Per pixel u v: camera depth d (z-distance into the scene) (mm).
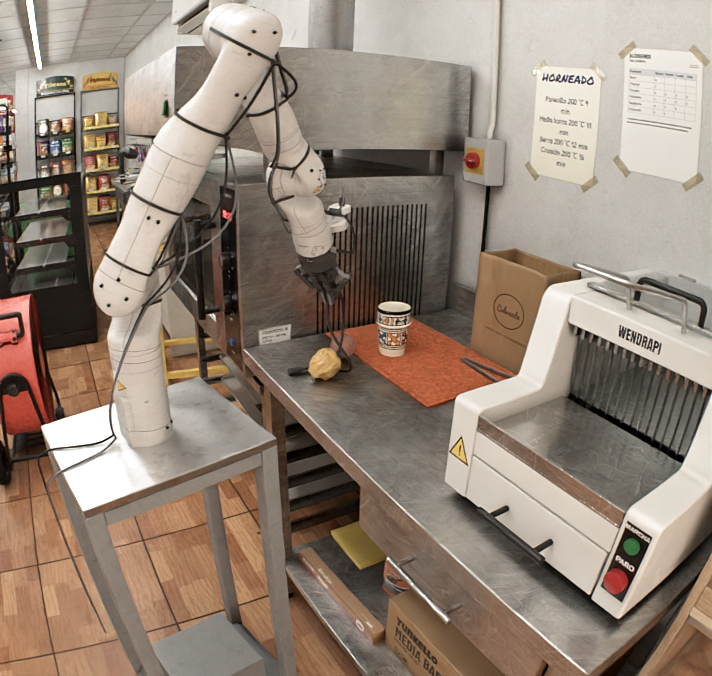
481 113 1489
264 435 966
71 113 6877
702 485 605
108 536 777
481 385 1240
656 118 1022
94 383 3047
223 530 1303
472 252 1655
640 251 1151
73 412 2725
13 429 2130
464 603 783
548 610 649
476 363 1331
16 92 6252
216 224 1426
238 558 1885
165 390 914
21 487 2092
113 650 1417
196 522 2046
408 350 1405
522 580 704
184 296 1901
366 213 1451
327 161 1843
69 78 6595
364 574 1598
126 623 845
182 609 1629
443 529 808
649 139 1054
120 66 6990
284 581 1104
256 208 1286
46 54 5470
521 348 1278
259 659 1223
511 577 711
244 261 1320
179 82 1070
